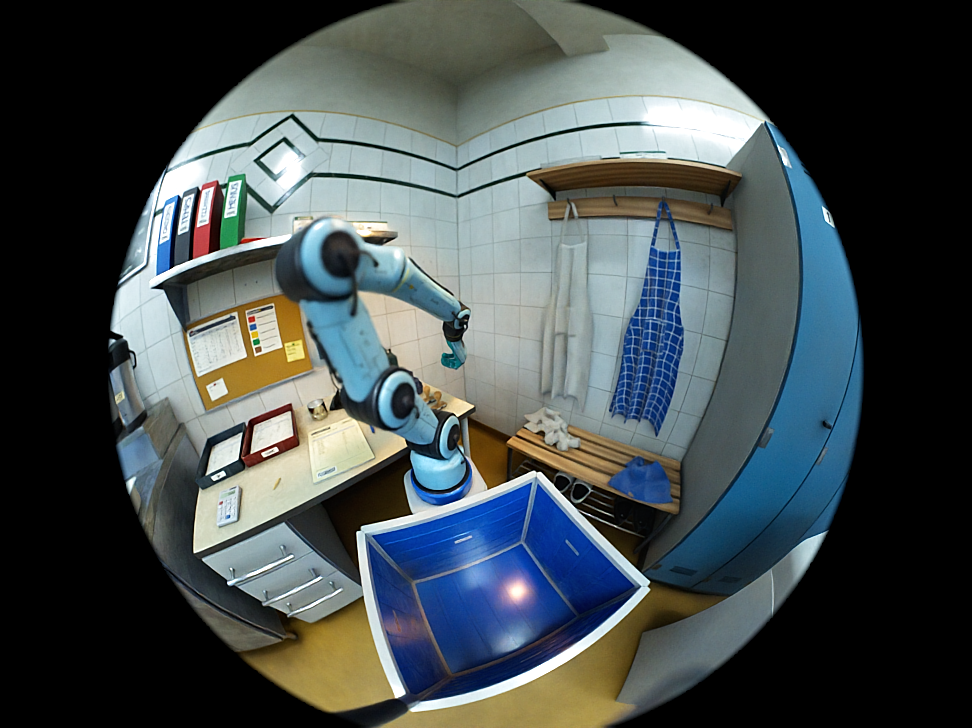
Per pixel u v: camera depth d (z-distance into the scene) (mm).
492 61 520
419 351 1413
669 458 844
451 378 1704
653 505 638
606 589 339
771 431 214
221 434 478
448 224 1308
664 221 619
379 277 300
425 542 519
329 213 737
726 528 298
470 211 1258
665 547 513
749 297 367
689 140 321
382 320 1155
